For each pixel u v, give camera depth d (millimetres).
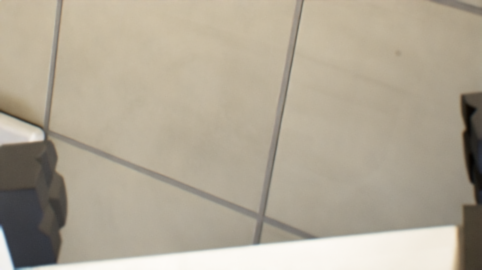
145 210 439
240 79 406
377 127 383
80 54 439
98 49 434
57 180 212
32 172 198
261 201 412
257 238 417
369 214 392
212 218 425
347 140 390
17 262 202
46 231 199
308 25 388
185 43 414
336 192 396
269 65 398
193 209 428
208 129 417
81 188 453
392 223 388
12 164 201
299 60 392
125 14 424
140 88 428
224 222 422
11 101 461
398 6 370
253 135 408
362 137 387
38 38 447
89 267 160
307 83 393
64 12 438
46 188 201
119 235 449
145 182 437
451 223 377
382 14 373
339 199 396
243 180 414
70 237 461
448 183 375
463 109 200
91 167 448
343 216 397
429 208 380
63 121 450
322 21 385
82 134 447
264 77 401
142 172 436
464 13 359
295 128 399
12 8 451
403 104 377
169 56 419
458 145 370
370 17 376
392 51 374
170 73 420
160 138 429
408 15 369
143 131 432
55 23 442
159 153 430
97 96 439
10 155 204
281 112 400
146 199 438
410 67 372
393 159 383
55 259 201
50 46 445
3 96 463
